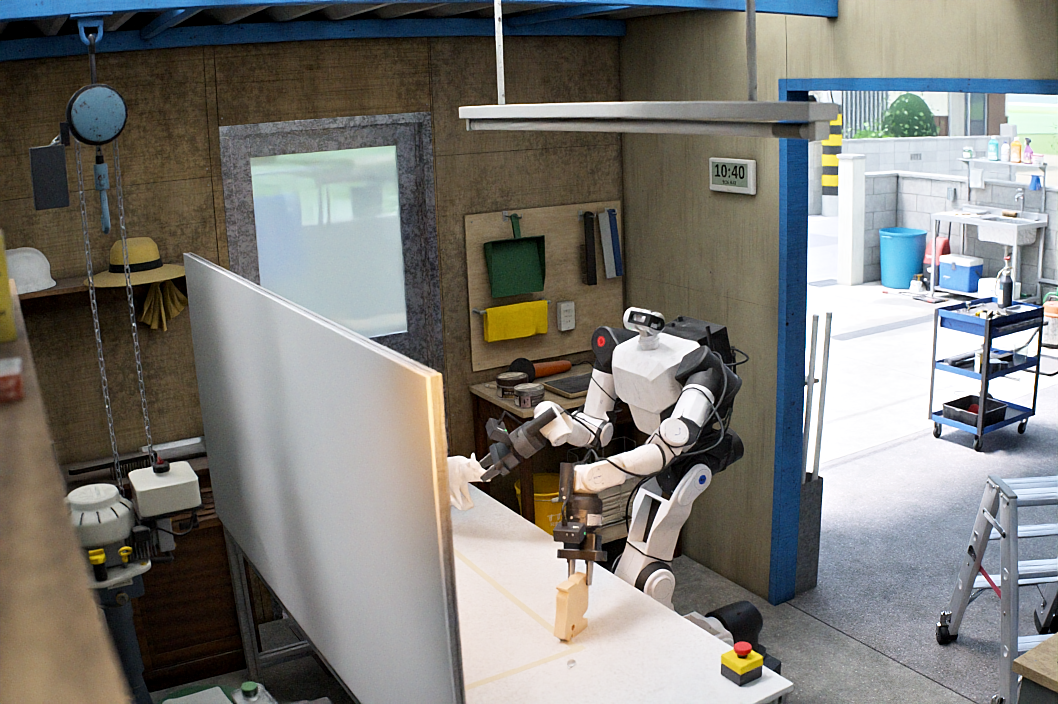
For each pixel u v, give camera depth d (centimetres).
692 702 209.5
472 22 390.6
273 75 359.9
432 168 401.1
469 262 416.4
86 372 344.4
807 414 389.9
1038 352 571.5
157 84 338.2
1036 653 220.9
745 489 408.7
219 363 275.5
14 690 39.1
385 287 408.0
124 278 314.1
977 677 336.9
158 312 348.7
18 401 83.3
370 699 206.3
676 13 397.7
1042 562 309.5
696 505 439.5
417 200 406.5
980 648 355.8
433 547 160.3
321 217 388.0
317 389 199.3
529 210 426.3
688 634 238.1
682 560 447.9
